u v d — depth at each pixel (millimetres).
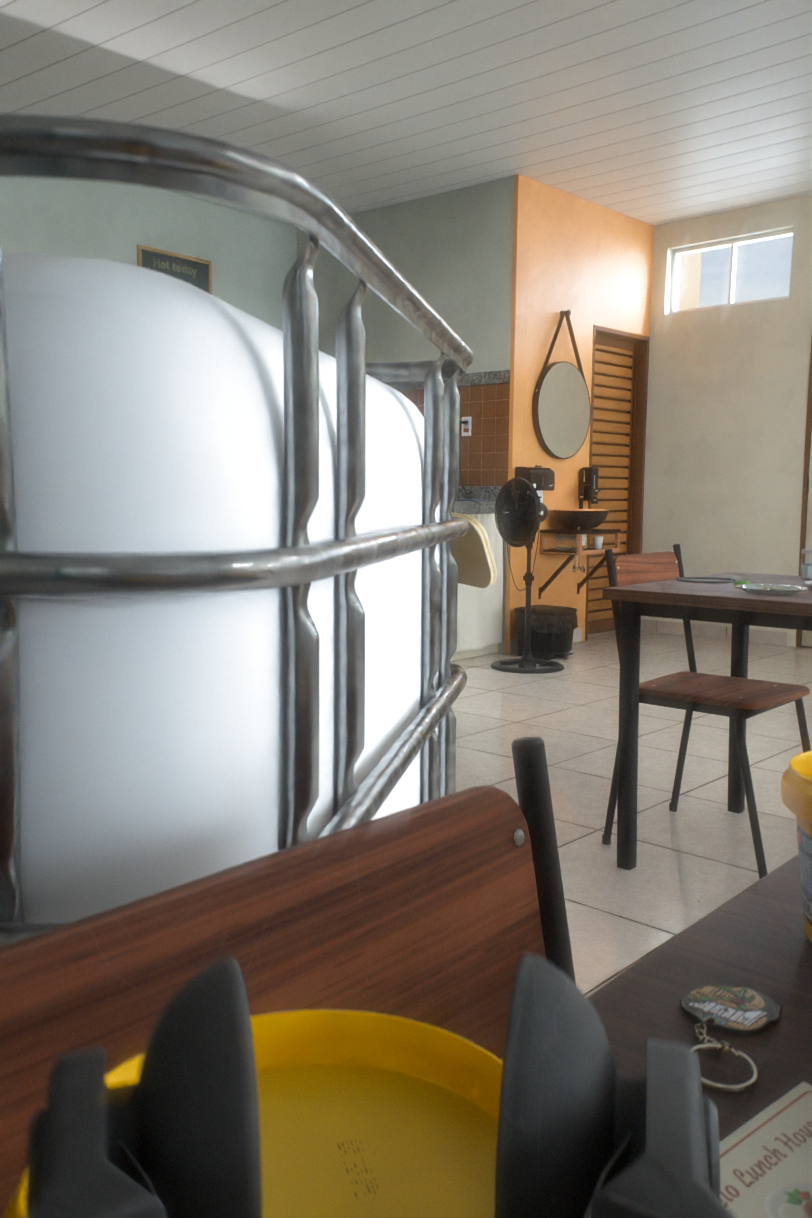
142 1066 142
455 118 5440
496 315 6522
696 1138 124
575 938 2430
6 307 640
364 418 854
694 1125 126
